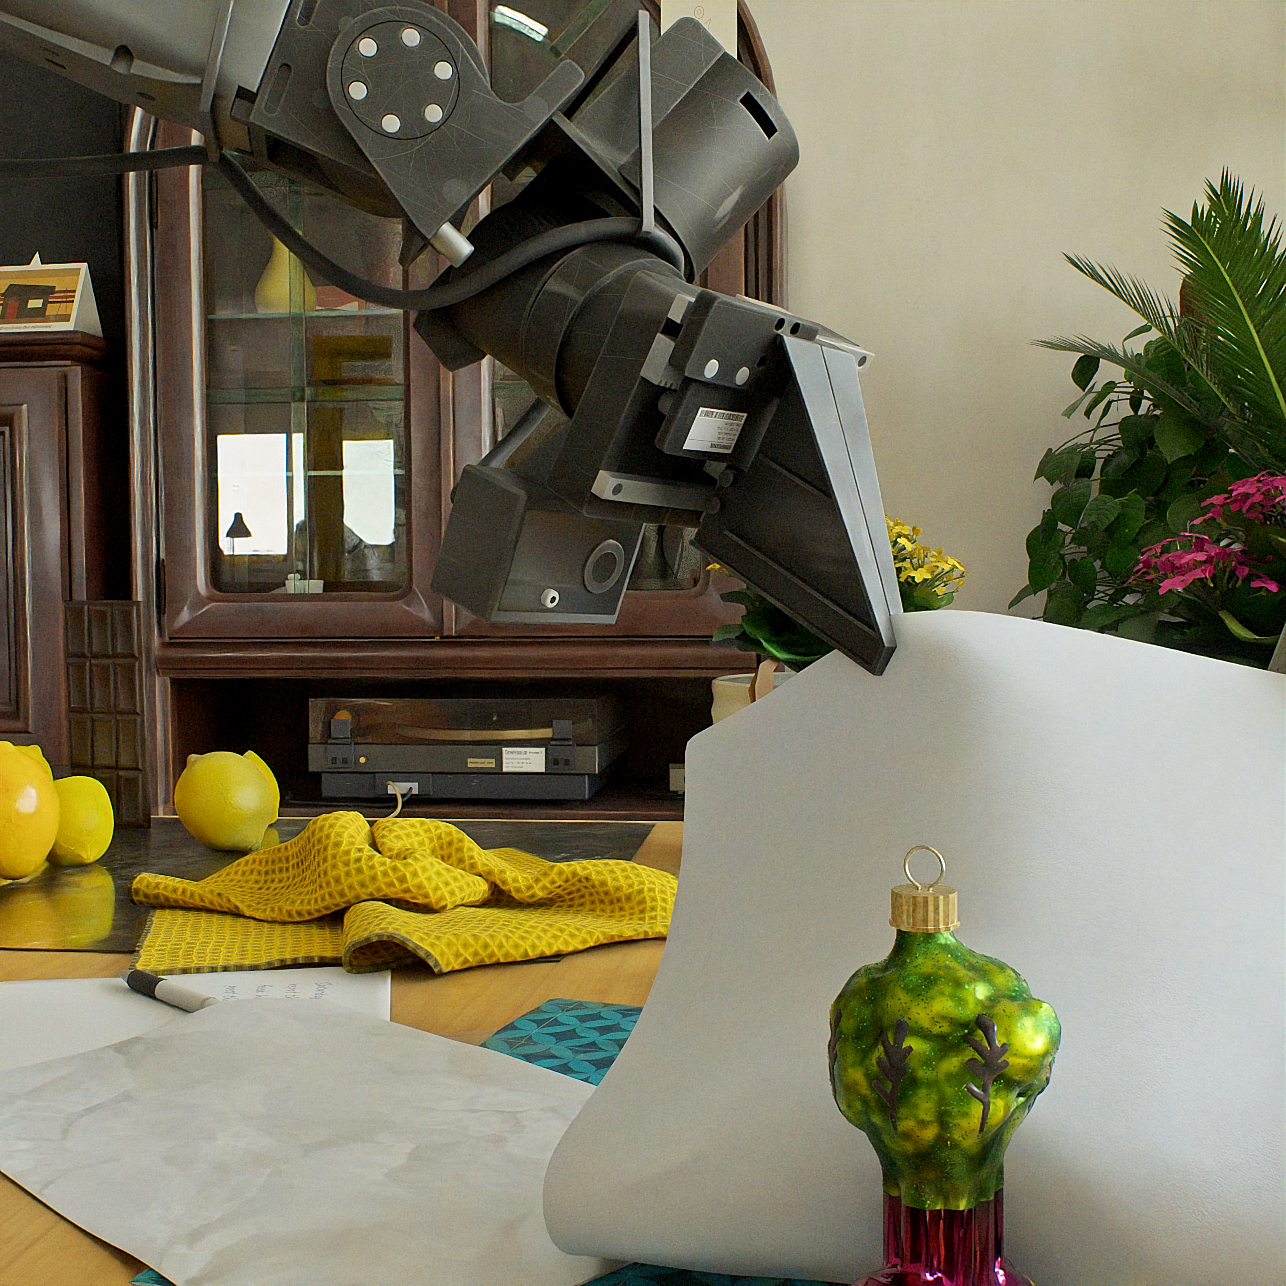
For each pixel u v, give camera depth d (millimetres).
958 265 2491
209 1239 418
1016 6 2464
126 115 2326
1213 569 653
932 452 2508
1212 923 374
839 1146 353
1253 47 2423
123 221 2216
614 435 447
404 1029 616
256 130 490
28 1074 568
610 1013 638
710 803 483
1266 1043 349
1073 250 2469
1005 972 318
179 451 2220
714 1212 364
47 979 711
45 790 930
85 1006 664
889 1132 310
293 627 2210
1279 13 2417
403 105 482
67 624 1148
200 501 2226
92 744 1147
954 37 2477
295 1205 440
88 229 2312
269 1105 528
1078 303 2471
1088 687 425
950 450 2504
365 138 480
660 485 466
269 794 1040
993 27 2469
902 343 2507
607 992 682
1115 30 2447
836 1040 320
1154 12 2439
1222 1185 326
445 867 795
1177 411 2141
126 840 1087
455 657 2177
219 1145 492
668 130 509
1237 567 620
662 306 436
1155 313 2000
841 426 457
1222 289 1794
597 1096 408
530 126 491
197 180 2209
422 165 484
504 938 724
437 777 2237
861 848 421
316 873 797
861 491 454
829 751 453
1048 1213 338
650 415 453
